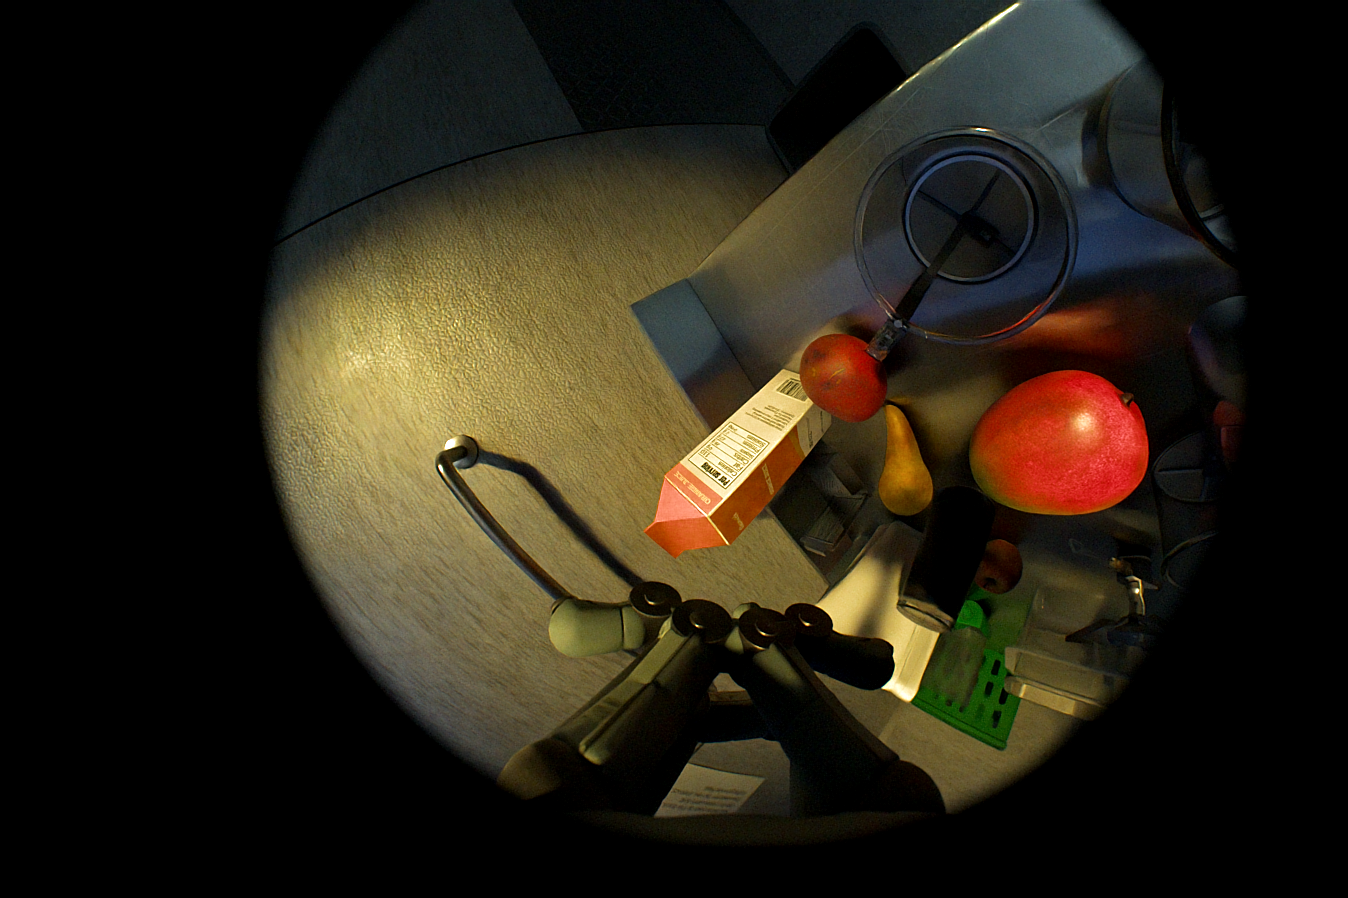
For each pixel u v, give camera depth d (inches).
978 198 4.97
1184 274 2.58
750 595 15.76
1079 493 3.82
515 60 12.16
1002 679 13.94
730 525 9.35
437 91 9.11
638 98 18.09
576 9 15.00
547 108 13.74
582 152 13.95
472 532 8.46
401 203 7.86
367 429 6.50
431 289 8.87
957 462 9.72
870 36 13.52
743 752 12.12
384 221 7.37
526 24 12.34
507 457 10.13
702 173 19.16
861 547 19.95
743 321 14.44
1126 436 3.21
